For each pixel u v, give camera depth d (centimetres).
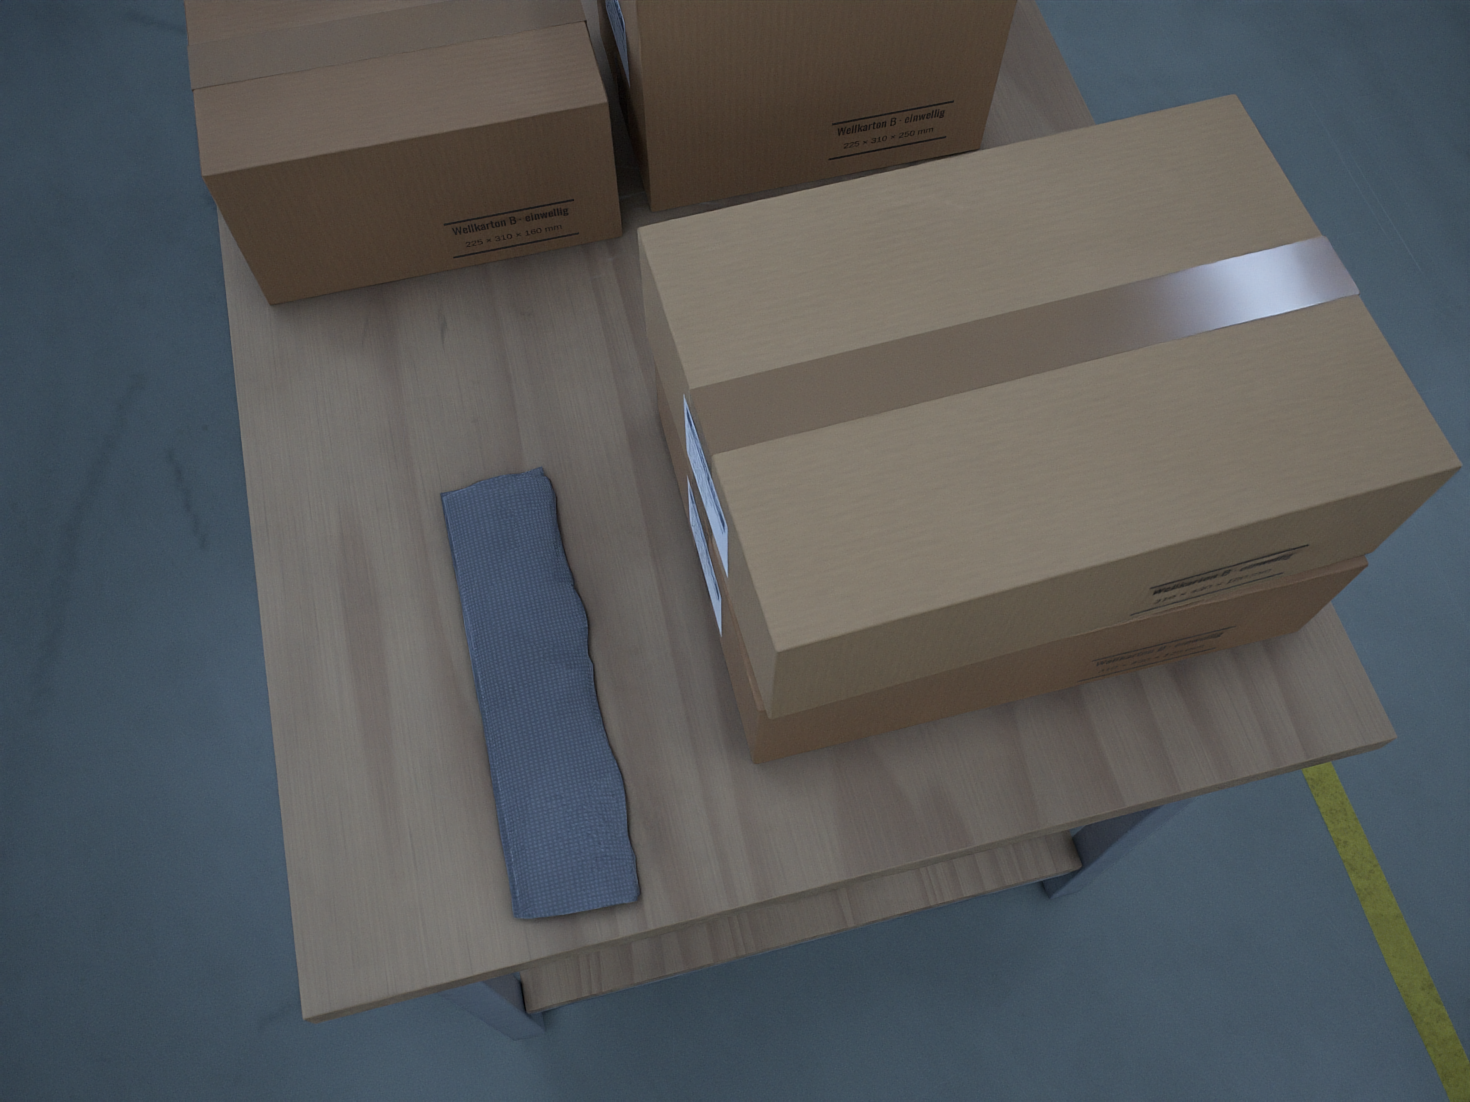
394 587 99.0
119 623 178.4
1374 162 215.7
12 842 165.3
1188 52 226.1
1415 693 175.4
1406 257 207.2
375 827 91.1
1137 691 95.8
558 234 111.2
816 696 80.4
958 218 84.4
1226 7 230.9
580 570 99.8
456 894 89.1
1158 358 79.8
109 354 197.4
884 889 143.8
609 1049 155.2
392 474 103.3
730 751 93.6
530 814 90.7
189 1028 155.9
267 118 98.2
